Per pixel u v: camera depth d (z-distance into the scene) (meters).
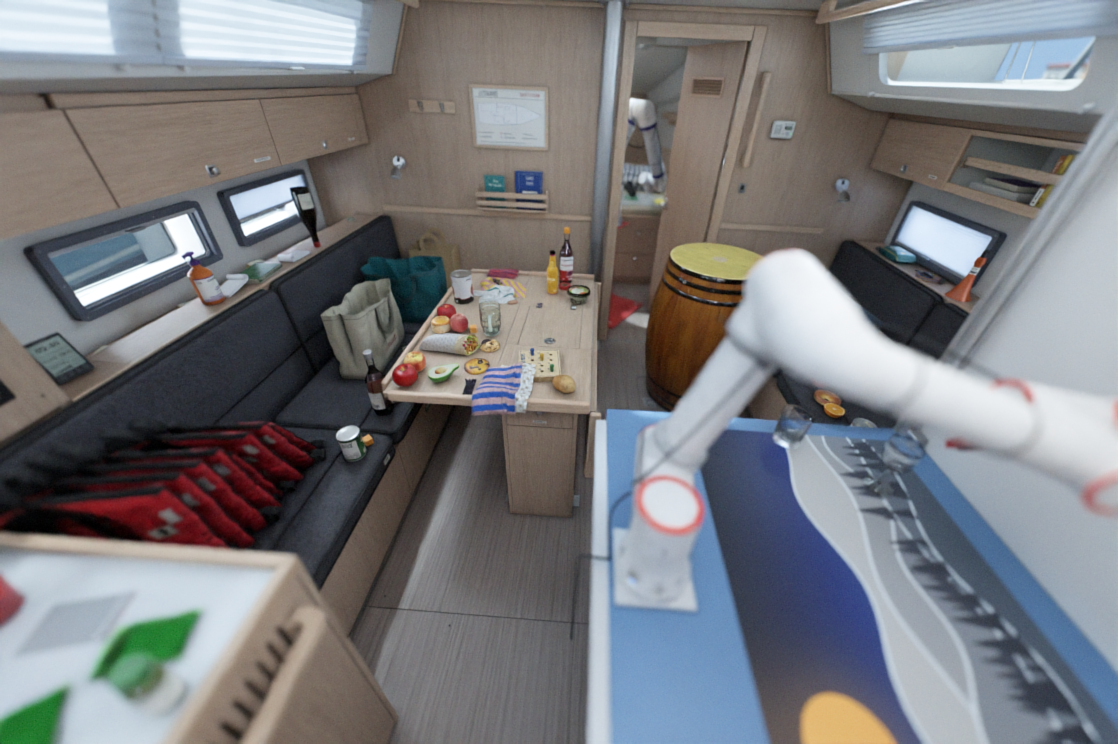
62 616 0.647
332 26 1.592
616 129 2.264
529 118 2.265
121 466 0.847
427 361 1.562
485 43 2.090
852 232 2.518
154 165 1.227
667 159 4.655
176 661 0.604
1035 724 0.647
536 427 1.510
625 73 2.117
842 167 2.318
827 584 0.818
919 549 0.889
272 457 1.175
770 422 1.212
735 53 2.127
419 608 1.486
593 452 1.481
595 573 0.824
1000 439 0.482
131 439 0.932
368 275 2.144
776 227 2.518
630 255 3.789
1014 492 0.899
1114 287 0.751
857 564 0.855
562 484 1.687
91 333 1.440
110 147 1.113
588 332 1.785
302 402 1.716
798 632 0.744
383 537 1.592
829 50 2.017
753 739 0.621
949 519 0.955
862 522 0.940
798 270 0.572
